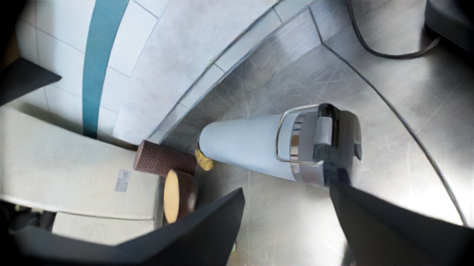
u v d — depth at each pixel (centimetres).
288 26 19.9
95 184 26.8
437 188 7.4
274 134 12.9
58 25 11.7
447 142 7.7
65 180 21.4
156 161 28.8
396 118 11.9
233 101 33.5
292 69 25.7
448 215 6.0
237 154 16.8
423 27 10.7
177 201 23.6
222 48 18.7
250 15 15.3
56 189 19.0
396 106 12.2
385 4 15.3
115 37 17.2
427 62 10.2
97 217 24.0
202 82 29.0
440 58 9.1
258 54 24.0
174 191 25.7
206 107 33.9
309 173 10.7
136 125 29.7
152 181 40.0
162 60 18.5
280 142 12.2
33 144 17.4
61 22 11.7
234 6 14.1
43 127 20.2
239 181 24.6
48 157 19.7
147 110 26.5
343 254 10.9
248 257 17.6
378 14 16.0
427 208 7.5
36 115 23.3
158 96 24.1
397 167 10.6
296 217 15.9
